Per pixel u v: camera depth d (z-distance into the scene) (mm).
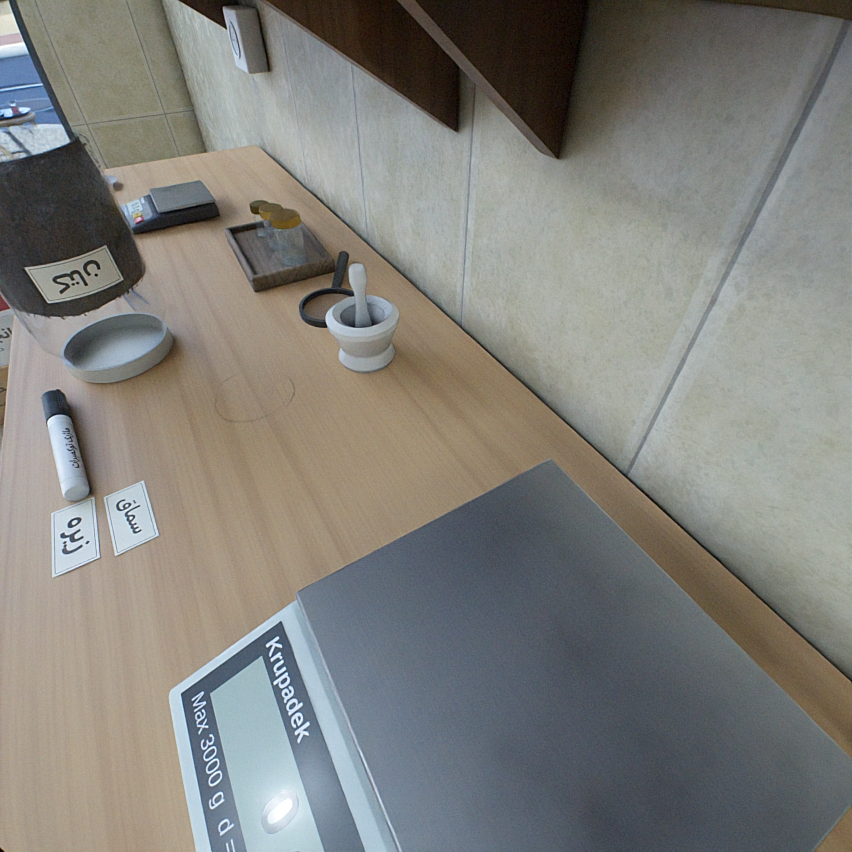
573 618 235
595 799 184
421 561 257
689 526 344
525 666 219
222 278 603
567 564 255
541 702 208
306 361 481
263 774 209
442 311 561
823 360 229
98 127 1554
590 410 394
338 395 444
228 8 739
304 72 659
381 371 469
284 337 511
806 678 271
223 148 1427
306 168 807
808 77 194
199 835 203
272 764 210
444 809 182
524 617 235
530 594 244
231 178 870
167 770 241
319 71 614
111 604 302
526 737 199
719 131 231
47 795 232
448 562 256
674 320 292
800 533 272
